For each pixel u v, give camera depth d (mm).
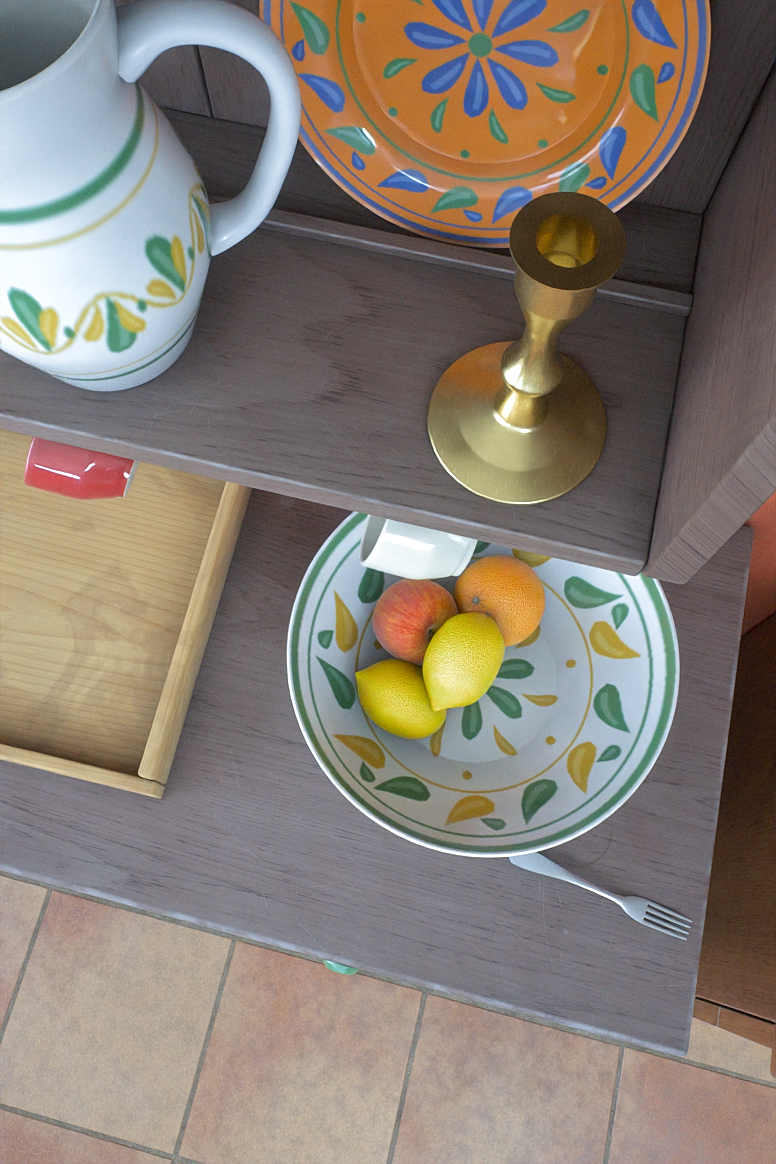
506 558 780
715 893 1033
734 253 416
